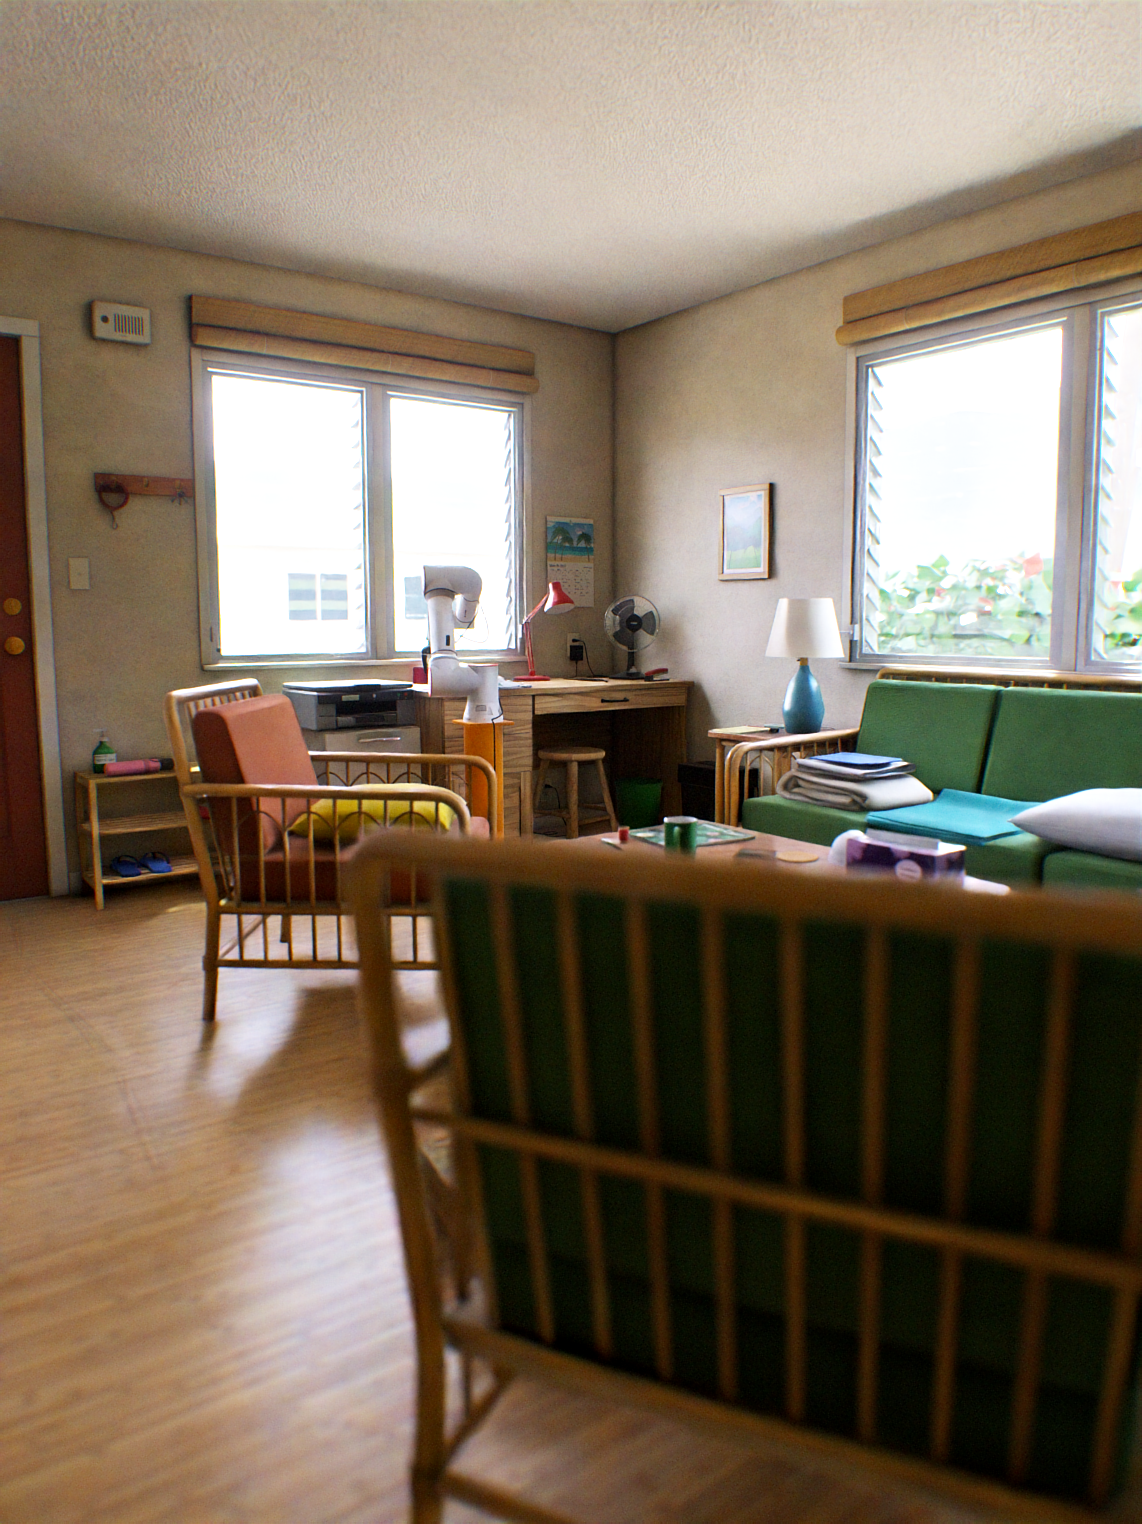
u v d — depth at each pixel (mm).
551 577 5016
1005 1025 704
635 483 5069
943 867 2165
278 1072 2331
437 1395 1007
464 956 893
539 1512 963
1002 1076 716
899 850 2213
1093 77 2596
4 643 3648
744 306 4405
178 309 3881
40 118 2801
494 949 877
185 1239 1680
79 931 3399
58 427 3678
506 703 4226
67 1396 1315
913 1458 826
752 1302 874
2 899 3724
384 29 2416
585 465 5084
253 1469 1204
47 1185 1836
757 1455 1229
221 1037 2528
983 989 703
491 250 3941
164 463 3912
